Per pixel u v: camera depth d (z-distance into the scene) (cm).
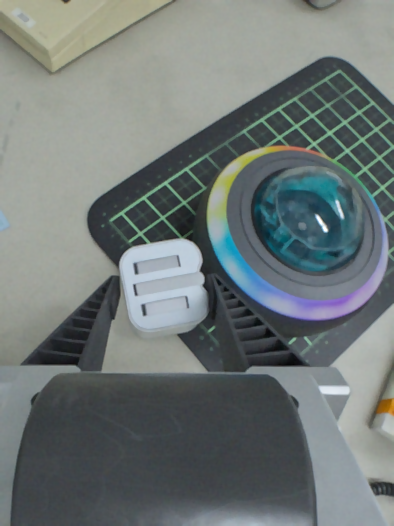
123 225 28.7
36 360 12.4
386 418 26.6
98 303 16.0
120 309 28.1
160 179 29.5
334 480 5.8
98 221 28.6
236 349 12.2
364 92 32.3
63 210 29.0
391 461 27.7
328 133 31.3
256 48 32.7
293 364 11.6
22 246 28.3
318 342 28.3
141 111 30.8
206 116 31.1
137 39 32.0
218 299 16.1
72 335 14.0
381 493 26.4
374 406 28.2
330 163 22.7
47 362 12.6
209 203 22.5
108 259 28.6
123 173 29.7
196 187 29.6
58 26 28.1
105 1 27.9
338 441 6.5
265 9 33.6
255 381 5.2
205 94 31.4
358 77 32.6
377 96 32.4
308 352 28.1
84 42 30.0
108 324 16.9
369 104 32.2
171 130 30.6
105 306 15.9
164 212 29.0
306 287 21.2
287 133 31.0
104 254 28.6
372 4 34.9
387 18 34.7
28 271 28.1
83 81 30.9
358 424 28.0
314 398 7.5
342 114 31.7
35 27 28.3
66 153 29.7
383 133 31.7
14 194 28.9
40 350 12.4
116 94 30.9
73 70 31.0
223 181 22.4
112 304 17.1
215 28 32.8
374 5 34.9
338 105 31.9
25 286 27.9
